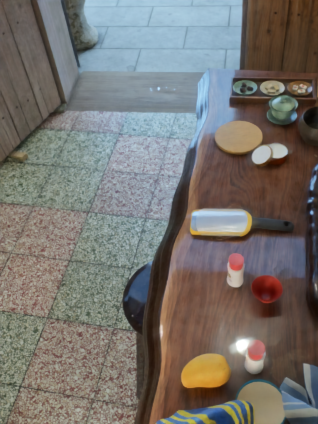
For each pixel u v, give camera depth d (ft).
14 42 8.180
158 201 8.070
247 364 3.519
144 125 9.361
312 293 3.781
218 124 5.418
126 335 6.553
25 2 8.097
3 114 8.502
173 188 8.236
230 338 3.770
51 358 6.419
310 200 4.377
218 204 4.661
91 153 8.957
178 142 8.975
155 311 4.048
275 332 3.774
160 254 4.496
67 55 9.783
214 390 3.520
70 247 7.586
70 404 6.010
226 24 11.540
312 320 3.816
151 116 9.522
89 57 11.055
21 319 6.829
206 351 3.716
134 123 9.423
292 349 3.676
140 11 12.252
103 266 7.308
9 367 6.382
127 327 6.628
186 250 4.340
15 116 8.787
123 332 6.585
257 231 4.418
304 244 4.288
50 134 9.396
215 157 5.081
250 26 7.964
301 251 4.242
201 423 3.171
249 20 7.894
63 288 7.109
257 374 3.572
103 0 12.777
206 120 5.478
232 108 5.581
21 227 7.925
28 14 8.244
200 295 4.034
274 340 3.733
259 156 4.929
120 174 8.547
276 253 4.248
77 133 9.355
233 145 5.110
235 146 5.097
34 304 6.971
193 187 4.828
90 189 8.365
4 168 8.869
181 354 3.715
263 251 4.272
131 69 10.620
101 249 7.517
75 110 9.823
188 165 5.190
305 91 5.615
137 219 7.853
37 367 6.353
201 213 4.530
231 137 5.193
